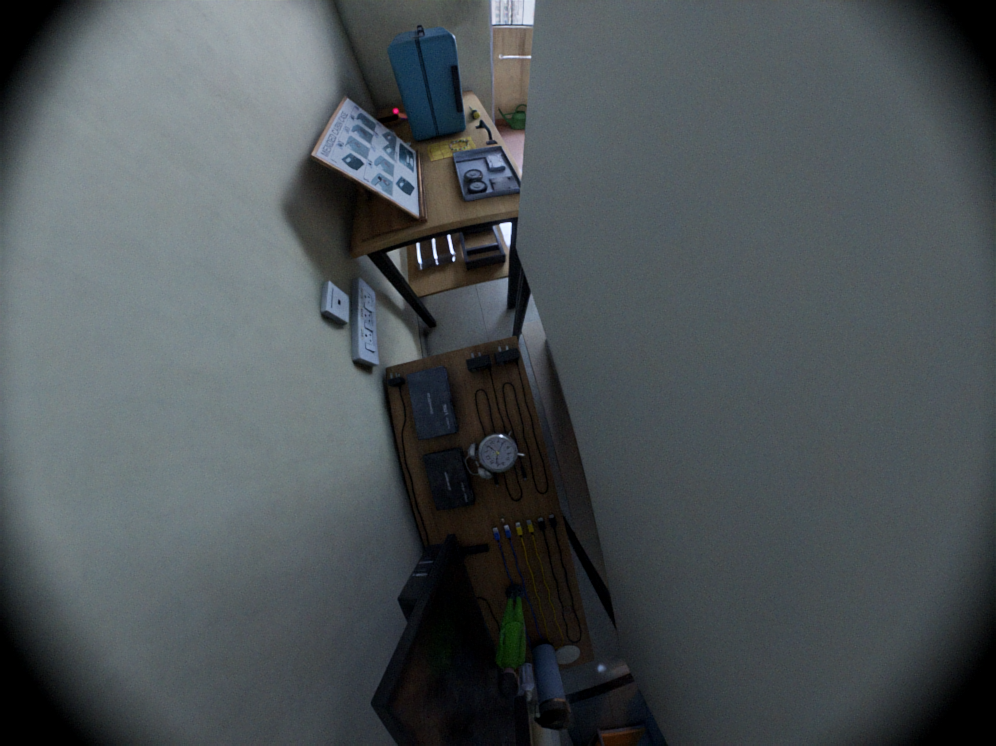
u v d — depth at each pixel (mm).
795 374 54
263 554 151
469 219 555
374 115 784
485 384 650
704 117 53
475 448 601
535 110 186
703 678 72
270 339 266
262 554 150
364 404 523
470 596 422
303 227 358
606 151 124
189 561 74
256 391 225
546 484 585
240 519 145
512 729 218
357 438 453
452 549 447
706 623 89
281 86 209
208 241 154
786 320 55
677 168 81
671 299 122
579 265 235
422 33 313
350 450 414
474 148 645
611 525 294
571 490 866
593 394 289
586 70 95
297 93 259
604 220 163
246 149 182
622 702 625
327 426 366
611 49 68
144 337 85
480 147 647
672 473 147
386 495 488
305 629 141
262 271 254
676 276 112
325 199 437
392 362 763
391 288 884
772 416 66
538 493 579
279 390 269
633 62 64
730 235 70
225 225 176
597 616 865
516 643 306
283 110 236
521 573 518
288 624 127
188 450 114
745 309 74
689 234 92
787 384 58
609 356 225
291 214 317
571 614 475
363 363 559
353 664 161
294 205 324
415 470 590
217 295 174
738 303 77
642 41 51
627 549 242
